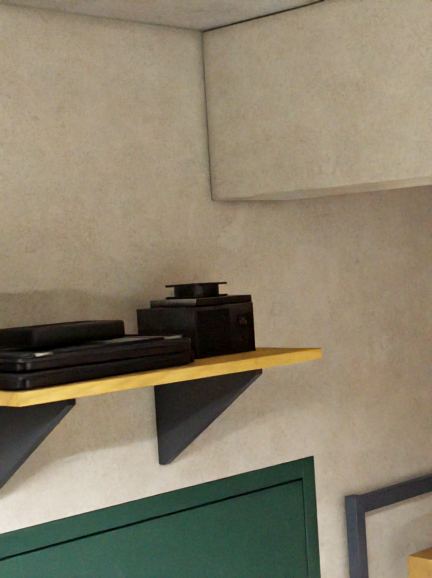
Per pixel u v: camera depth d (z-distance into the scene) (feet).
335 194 7.581
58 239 6.559
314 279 8.140
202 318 6.414
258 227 7.747
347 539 8.218
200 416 6.764
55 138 6.569
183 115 7.289
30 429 5.712
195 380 6.777
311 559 8.005
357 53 6.565
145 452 6.968
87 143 6.732
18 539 6.290
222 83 7.309
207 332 6.440
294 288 7.986
